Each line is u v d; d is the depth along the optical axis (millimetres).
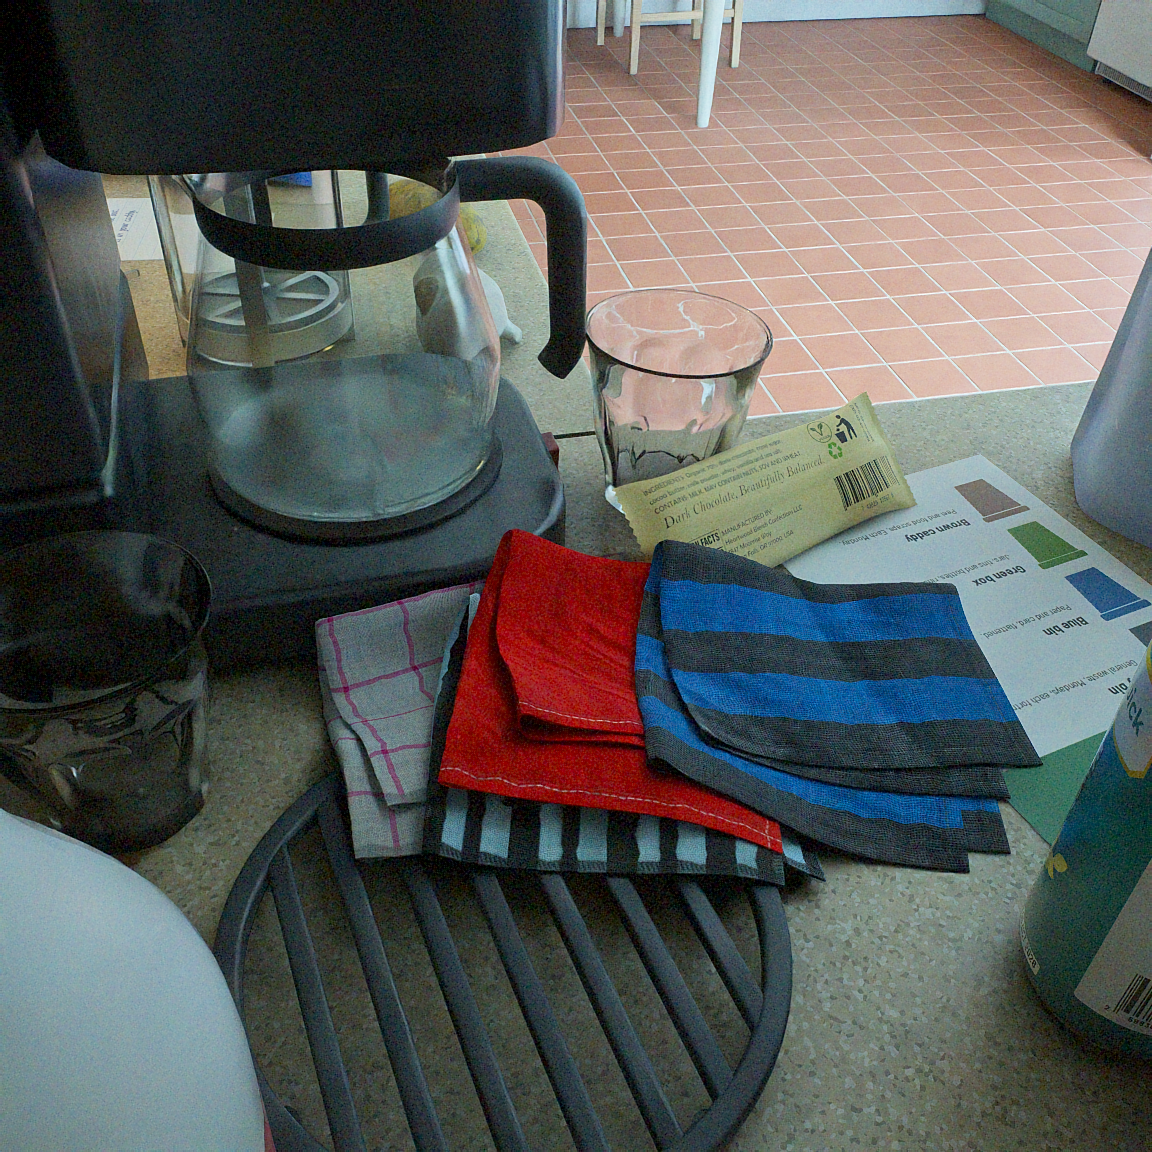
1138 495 539
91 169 333
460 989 342
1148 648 295
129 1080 148
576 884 392
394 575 454
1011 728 451
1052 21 4357
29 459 376
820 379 2469
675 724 412
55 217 365
